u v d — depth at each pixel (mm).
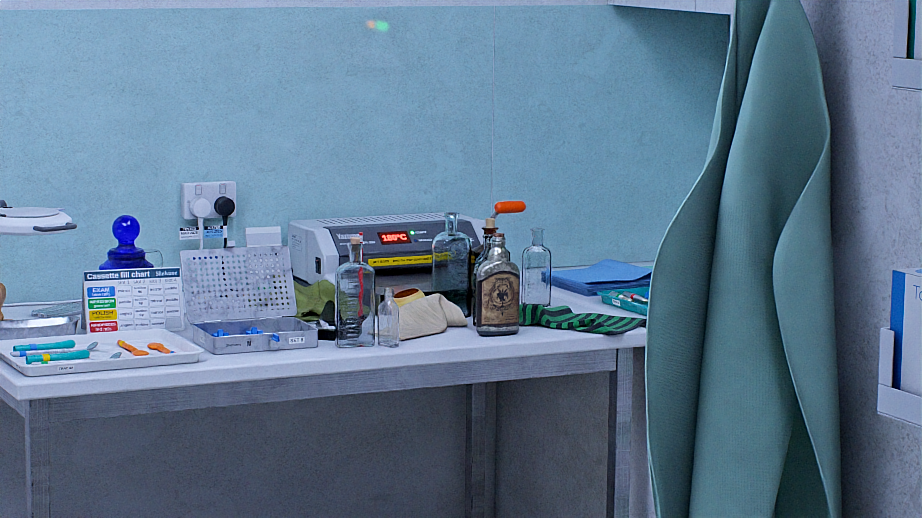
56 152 4420
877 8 1950
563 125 4927
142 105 4485
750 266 2013
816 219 1992
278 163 4636
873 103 1964
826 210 2000
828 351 1989
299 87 4632
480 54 4809
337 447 4804
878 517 1993
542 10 4860
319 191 4687
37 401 3737
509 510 4930
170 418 4621
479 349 4070
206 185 4541
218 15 4529
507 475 4928
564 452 4672
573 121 4937
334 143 4686
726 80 2046
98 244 4488
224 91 4559
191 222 4570
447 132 4801
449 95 4790
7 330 4000
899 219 1939
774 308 2016
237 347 3960
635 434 4390
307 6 4619
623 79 4978
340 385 3991
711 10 4538
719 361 2028
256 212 4631
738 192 2020
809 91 2018
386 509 4880
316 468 4789
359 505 4849
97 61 4430
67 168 4435
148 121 4496
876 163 1965
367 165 4728
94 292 4120
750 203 2017
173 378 3811
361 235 4183
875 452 1992
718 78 5090
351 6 4663
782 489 2108
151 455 4614
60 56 4394
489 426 4965
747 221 2015
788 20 2011
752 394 2014
